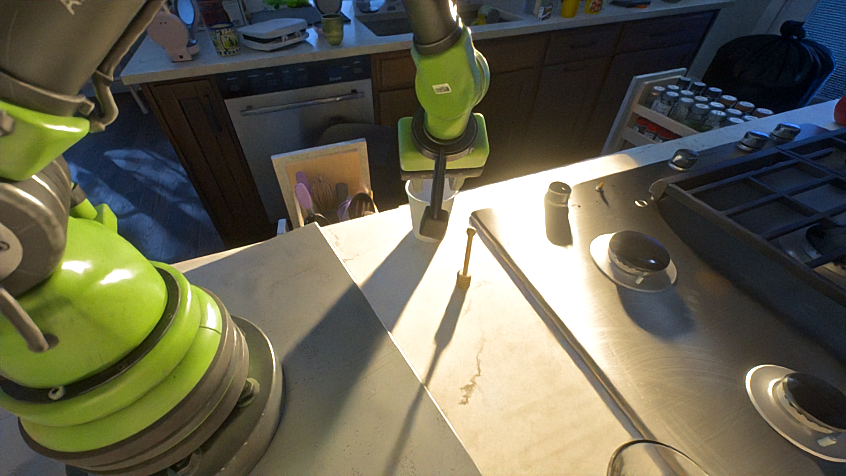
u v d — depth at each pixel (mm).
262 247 528
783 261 456
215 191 1562
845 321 432
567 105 1986
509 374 398
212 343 269
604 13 1695
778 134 747
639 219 577
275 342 411
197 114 1344
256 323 431
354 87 1482
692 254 518
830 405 335
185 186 2240
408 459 322
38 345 170
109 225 366
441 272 511
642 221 574
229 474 291
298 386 373
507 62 1663
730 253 519
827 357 399
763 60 2254
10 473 319
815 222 512
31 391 206
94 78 169
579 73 1869
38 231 161
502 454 340
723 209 593
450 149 345
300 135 1534
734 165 614
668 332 425
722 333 423
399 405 357
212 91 1304
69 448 219
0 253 157
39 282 175
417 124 355
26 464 324
